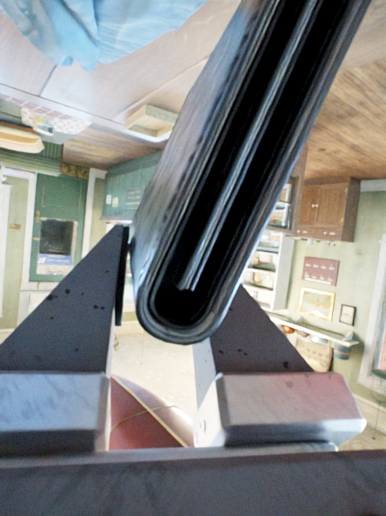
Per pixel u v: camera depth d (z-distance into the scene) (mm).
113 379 2821
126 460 51
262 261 5553
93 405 51
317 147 3101
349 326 4241
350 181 4031
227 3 413
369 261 4071
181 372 4701
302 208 4544
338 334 4360
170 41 506
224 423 54
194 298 57
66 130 2037
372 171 3694
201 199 51
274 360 68
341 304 4310
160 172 95
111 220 4966
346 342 3993
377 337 3987
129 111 820
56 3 434
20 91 769
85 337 64
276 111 55
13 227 4912
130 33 491
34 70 655
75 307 70
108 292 76
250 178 54
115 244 91
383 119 2319
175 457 53
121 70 615
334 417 58
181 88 662
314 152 3266
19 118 1905
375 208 4041
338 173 3968
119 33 496
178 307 58
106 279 79
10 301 5028
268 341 72
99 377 55
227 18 440
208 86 63
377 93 1972
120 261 88
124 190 4671
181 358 5260
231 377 60
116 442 2049
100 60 581
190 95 114
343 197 4046
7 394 50
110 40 517
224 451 55
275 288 4886
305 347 4740
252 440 56
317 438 59
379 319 3955
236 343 70
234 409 55
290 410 57
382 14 402
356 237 4224
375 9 396
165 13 434
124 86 682
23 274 5072
